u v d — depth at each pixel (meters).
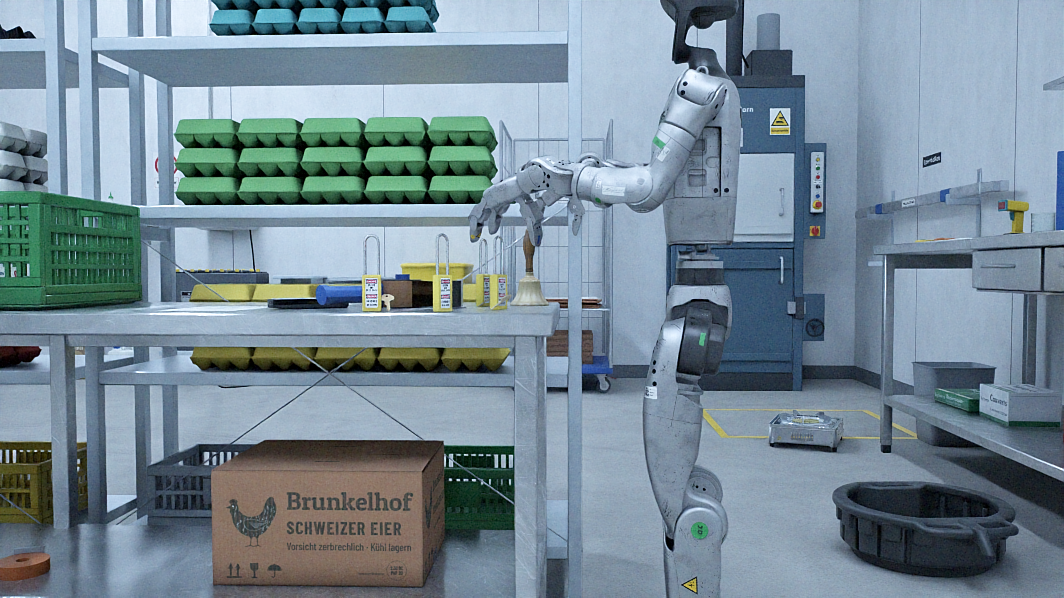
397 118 2.078
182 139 2.102
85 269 1.767
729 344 5.748
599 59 6.366
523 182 1.534
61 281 1.680
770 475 3.376
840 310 6.349
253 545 1.640
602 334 6.330
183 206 2.084
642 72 6.354
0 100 6.600
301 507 1.635
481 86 6.416
